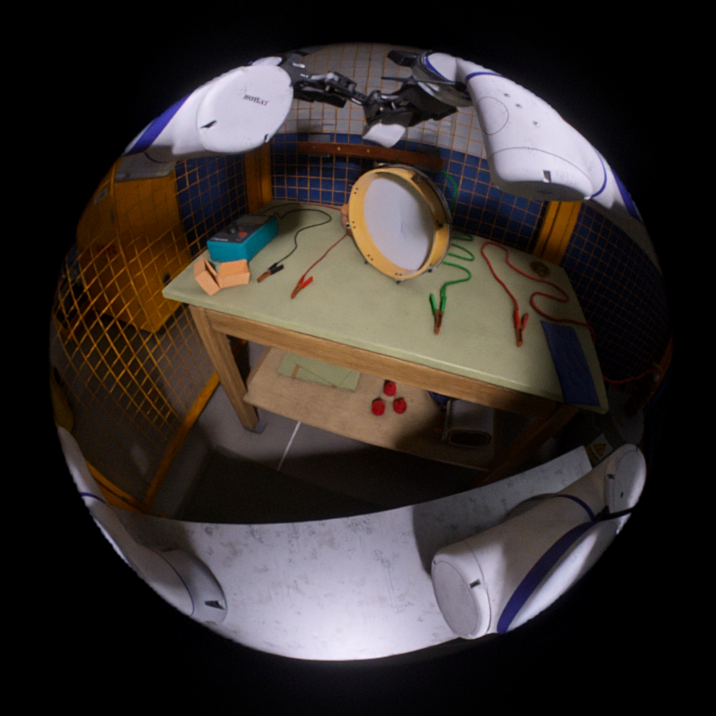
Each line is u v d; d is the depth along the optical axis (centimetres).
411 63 23.0
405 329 59.0
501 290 71.2
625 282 89.8
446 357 55.0
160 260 133.1
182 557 34.4
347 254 75.8
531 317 65.3
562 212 77.1
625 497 21.4
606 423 88.1
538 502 43.1
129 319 145.3
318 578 39.8
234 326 73.2
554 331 62.4
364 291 65.9
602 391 51.6
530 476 53.3
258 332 72.0
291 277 67.9
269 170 101.1
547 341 60.3
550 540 18.6
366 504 104.9
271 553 42.0
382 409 102.6
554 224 82.1
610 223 75.9
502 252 85.8
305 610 35.2
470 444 95.5
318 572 40.6
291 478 109.6
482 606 17.4
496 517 47.9
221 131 14.1
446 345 56.9
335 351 68.7
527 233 98.4
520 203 90.7
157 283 136.6
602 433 89.8
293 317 59.2
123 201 87.4
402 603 37.1
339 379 112.4
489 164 19.2
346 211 81.3
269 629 30.7
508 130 14.9
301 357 117.9
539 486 51.7
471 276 73.8
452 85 18.9
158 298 141.0
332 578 40.1
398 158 81.4
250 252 70.3
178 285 65.0
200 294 62.8
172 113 10.2
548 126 12.4
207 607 27.1
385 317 60.8
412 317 61.4
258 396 106.9
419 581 40.1
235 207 126.6
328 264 72.2
